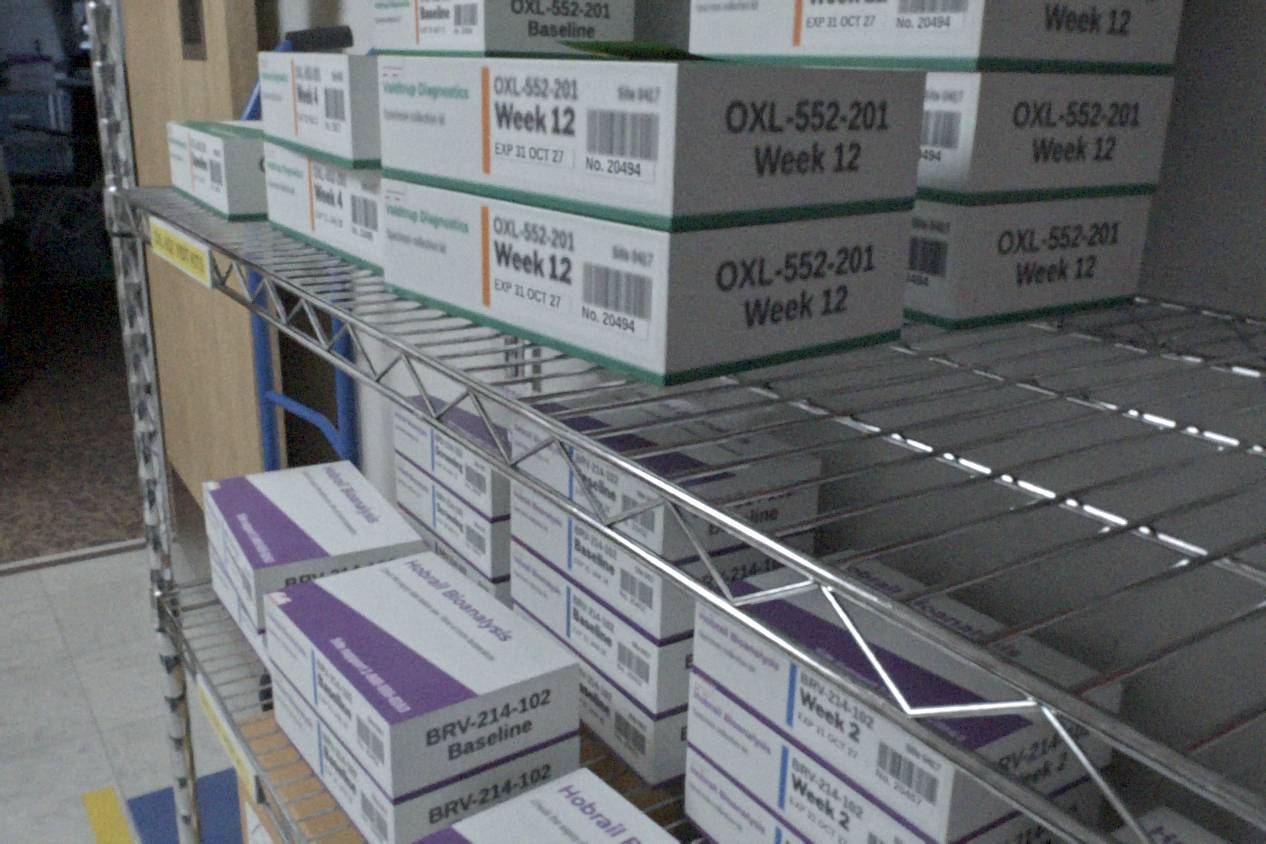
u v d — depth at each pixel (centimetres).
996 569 29.9
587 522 39.6
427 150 56.6
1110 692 68.7
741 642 76.2
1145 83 59.5
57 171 680.7
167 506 117.0
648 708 87.2
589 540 91.4
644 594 85.6
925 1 54.9
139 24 218.2
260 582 96.5
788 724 73.2
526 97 49.4
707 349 46.3
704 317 45.8
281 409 181.9
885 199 51.2
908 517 89.5
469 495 109.9
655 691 86.0
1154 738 22.4
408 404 52.1
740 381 48.8
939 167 55.9
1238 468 66.6
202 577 243.6
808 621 76.1
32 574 252.3
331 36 158.9
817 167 47.8
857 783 68.4
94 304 520.2
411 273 59.8
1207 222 66.0
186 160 98.1
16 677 211.0
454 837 73.1
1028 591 80.7
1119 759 76.4
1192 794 72.3
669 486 35.1
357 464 140.5
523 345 52.0
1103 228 61.1
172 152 103.4
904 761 64.7
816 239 48.8
